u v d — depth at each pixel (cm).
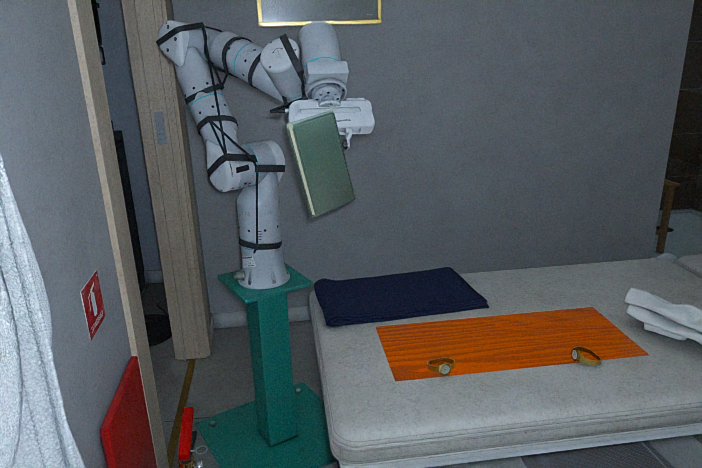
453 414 109.1
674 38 254.5
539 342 131.7
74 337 96.6
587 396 113.2
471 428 107.1
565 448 118.5
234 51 154.2
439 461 115.0
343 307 146.0
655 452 153.2
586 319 141.4
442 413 109.4
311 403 211.9
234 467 181.6
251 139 243.7
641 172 274.6
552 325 139.0
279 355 181.8
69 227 97.9
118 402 109.5
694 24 363.5
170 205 221.9
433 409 110.4
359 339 135.5
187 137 235.9
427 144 255.2
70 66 104.0
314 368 236.4
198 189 247.8
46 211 88.8
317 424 200.4
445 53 242.8
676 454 154.6
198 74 157.5
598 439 113.2
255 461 183.9
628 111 263.2
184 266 231.0
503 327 138.7
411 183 260.3
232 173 152.5
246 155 155.8
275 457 185.4
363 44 237.0
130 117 290.8
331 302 147.4
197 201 249.5
